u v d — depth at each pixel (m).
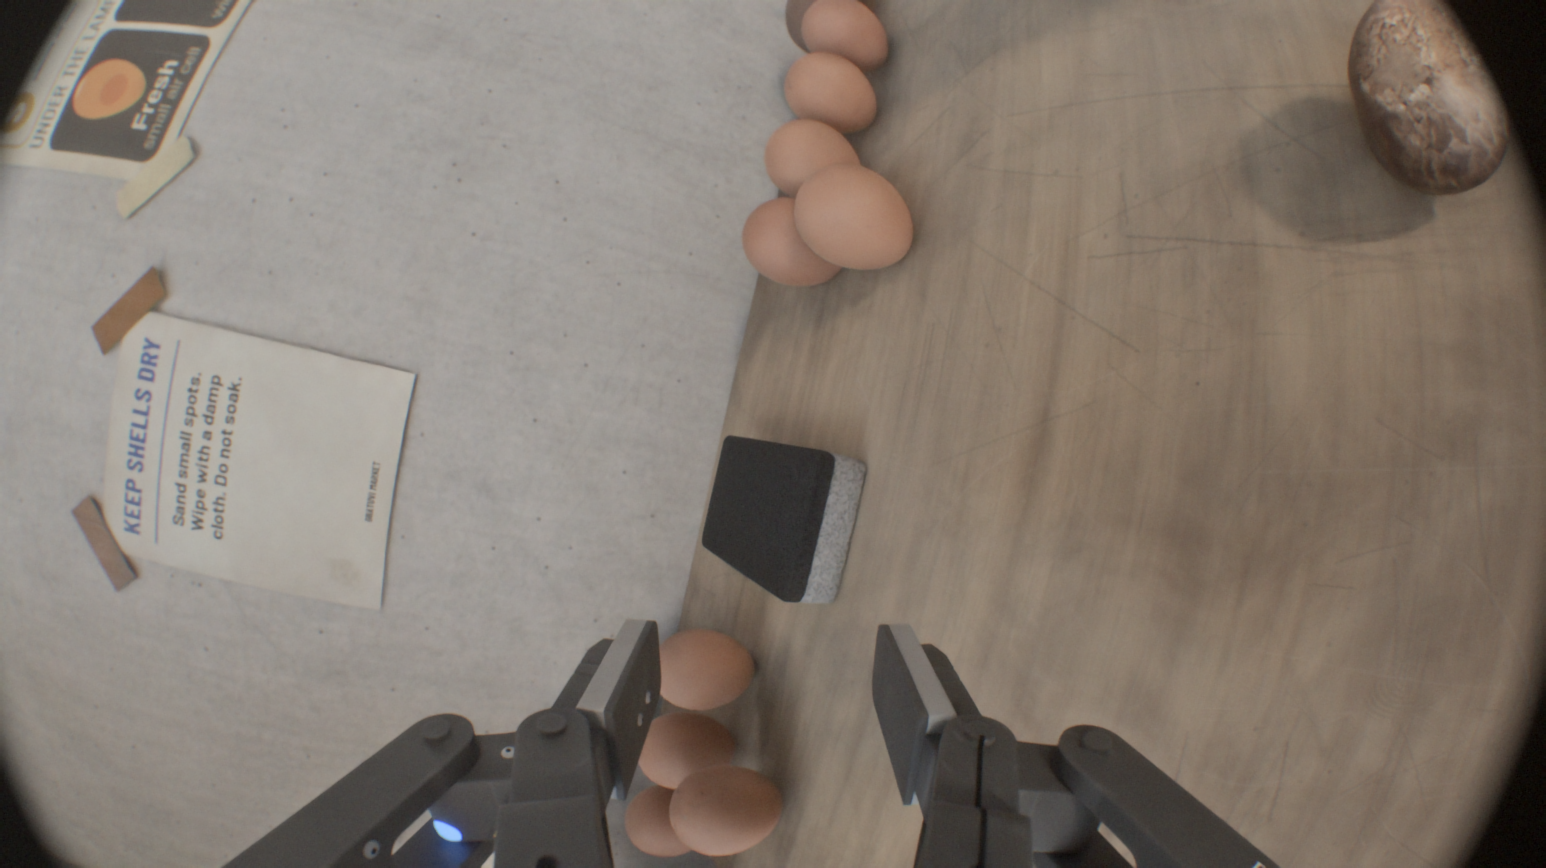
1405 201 0.054
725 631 0.287
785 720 0.222
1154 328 0.117
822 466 0.199
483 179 0.265
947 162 0.201
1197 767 0.083
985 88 0.185
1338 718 0.059
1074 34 0.144
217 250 0.189
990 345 0.168
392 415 0.253
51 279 0.122
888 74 0.253
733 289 0.356
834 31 0.225
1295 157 0.079
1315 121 0.073
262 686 0.218
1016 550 0.145
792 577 0.199
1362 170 0.063
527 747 0.065
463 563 0.284
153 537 0.179
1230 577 0.089
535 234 0.285
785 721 0.222
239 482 0.209
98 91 0.111
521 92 0.266
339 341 0.236
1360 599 0.062
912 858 0.143
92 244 0.138
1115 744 0.061
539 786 0.058
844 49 0.233
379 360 0.249
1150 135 0.119
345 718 0.247
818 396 0.255
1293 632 0.073
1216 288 0.101
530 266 0.287
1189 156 0.108
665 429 0.342
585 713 0.077
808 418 0.259
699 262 0.341
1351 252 0.069
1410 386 0.057
